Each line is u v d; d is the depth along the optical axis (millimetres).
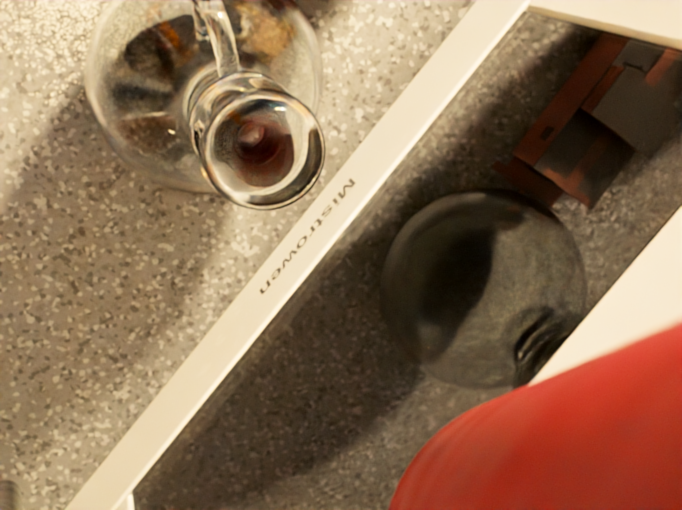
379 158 434
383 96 474
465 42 435
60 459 492
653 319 247
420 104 434
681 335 51
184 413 437
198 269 479
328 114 471
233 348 437
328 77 466
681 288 246
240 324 447
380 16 463
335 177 461
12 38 430
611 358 68
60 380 480
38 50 434
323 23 458
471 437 105
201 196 469
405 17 465
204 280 482
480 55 416
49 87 439
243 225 478
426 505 104
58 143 447
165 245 472
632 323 252
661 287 251
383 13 463
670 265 253
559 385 78
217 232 476
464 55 428
